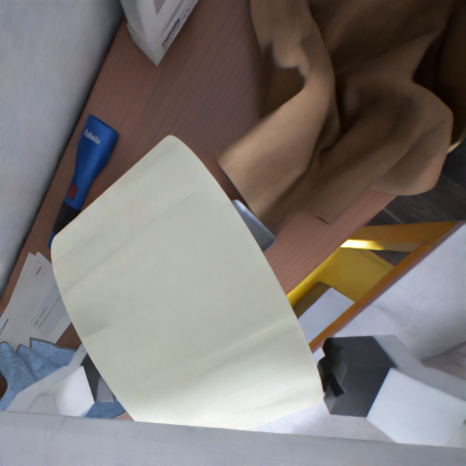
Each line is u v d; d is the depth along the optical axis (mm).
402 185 262
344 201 240
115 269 79
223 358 74
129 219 79
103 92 338
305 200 267
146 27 258
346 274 813
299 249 334
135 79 323
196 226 69
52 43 268
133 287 76
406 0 221
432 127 217
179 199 72
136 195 80
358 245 658
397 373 66
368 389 73
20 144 320
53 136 355
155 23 259
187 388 80
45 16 245
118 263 79
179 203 71
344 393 76
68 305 86
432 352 456
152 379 81
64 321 481
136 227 77
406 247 496
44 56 271
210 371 76
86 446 59
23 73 266
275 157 281
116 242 80
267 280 65
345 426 548
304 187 302
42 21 246
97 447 58
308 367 73
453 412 58
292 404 85
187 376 78
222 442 52
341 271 814
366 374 71
